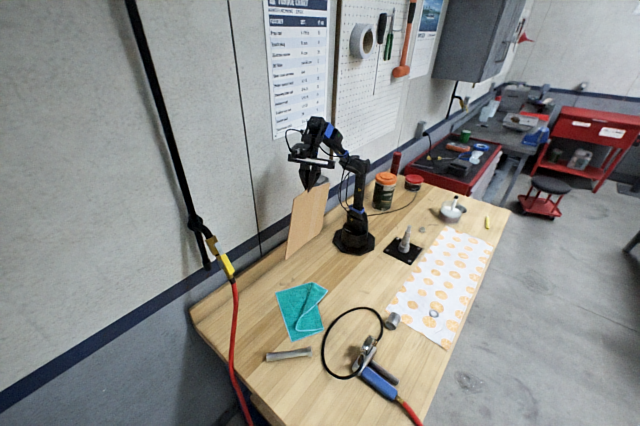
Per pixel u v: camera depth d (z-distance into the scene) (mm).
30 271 568
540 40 3820
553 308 2127
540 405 1576
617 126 3245
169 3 580
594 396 1621
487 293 2234
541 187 2955
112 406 853
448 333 958
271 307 1033
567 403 1588
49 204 551
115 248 682
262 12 749
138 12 516
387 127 1575
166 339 921
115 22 525
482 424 1495
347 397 789
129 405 905
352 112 1233
